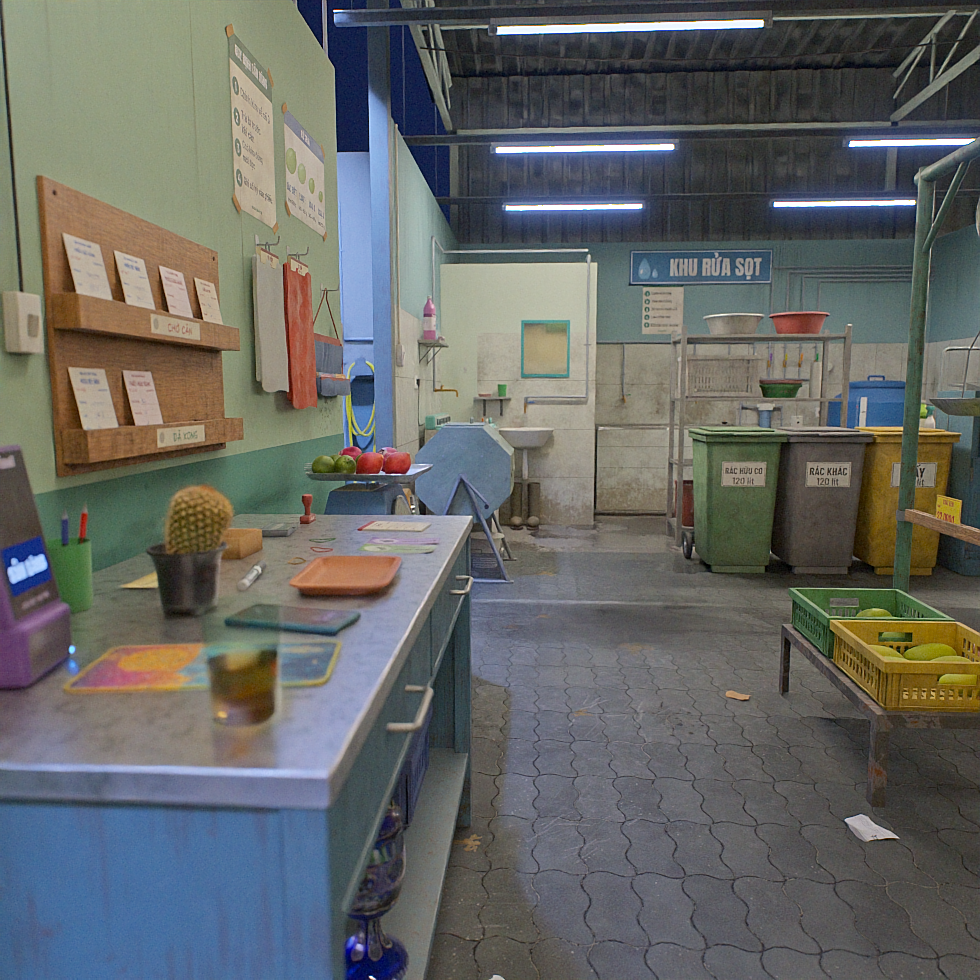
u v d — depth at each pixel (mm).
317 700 751
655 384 7705
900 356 7545
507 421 6316
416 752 1603
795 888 1706
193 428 1560
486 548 4804
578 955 1503
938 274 7344
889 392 6874
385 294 4150
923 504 4575
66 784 620
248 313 1998
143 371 1447
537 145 5045
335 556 1323
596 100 7461
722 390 5416
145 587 1191
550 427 6302
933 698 2073
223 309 1840
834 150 7415
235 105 1901
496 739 2443
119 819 632
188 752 642
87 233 1266
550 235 7638
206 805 626
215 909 637
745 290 7552
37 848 639
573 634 3510
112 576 1263
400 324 4442
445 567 1345
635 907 1643
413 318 4897
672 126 7416
